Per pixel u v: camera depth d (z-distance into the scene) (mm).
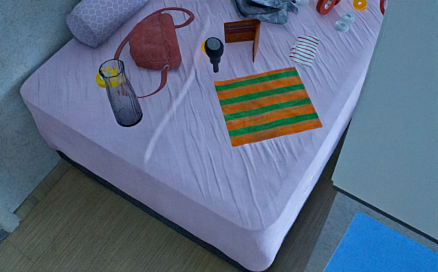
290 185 1028
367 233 1269
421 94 406
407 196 543
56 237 1573
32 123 1469
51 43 1385
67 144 1339
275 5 1424
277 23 1347
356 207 675
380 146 505
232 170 1057
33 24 1279
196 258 1498
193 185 1040
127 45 1361
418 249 1223
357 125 503
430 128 431
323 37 1324
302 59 1265
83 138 1179
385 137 487
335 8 1413
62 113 1210
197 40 1343
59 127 1243
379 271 1195
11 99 1334
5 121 1350
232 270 1464
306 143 1093
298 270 1448
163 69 1236
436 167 468
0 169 1417
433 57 365
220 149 1096
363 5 1388
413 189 524
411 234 632
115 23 1335
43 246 1552
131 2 1364
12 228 1581
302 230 1535
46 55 1389
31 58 1336
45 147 1586
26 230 1595
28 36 1283
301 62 1260
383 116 464
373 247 1240
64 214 1630
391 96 435
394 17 362
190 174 1059
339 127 1244
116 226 1589
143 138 1132
